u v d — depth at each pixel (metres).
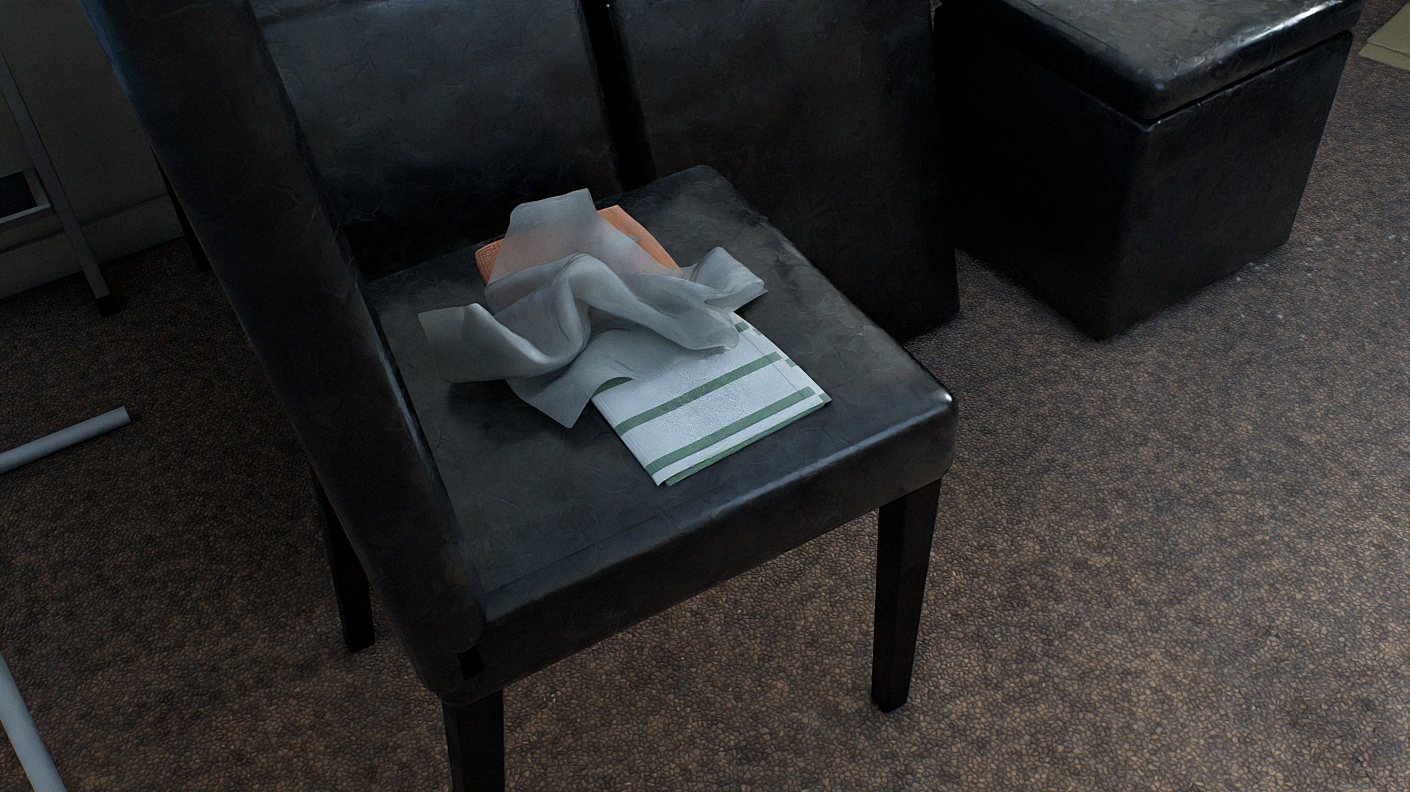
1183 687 1.466
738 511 1.067
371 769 1.432
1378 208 2.086
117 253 2.114
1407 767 1.385
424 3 1.380
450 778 1.421
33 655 1.560
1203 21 1.662
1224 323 1.903
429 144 1.434
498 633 1.000
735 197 1.359
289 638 1.563
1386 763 1.390
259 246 0.703
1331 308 1.917
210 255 0.705
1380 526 1.621
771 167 1.665
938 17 1.860
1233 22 1.660
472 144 1.459
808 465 1.090
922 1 1.689
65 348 1.965
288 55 1.329
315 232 0.718
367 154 1.404
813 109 1.665
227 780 1.429
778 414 1.114
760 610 1.566
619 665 1.517
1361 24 2.503
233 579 1.632
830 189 1.721
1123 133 1.649
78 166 2.015
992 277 1.999
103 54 1.939
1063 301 1.881
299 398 0.779
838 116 1.687
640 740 1.445
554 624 1.028
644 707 1.475
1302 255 2.008
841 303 1.227
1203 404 1.786
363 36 1.360
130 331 1.987
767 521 1.091
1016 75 1.772
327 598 1.605
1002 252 1.954
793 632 1.541
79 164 2.014
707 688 1.490
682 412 1.115
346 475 0.831
